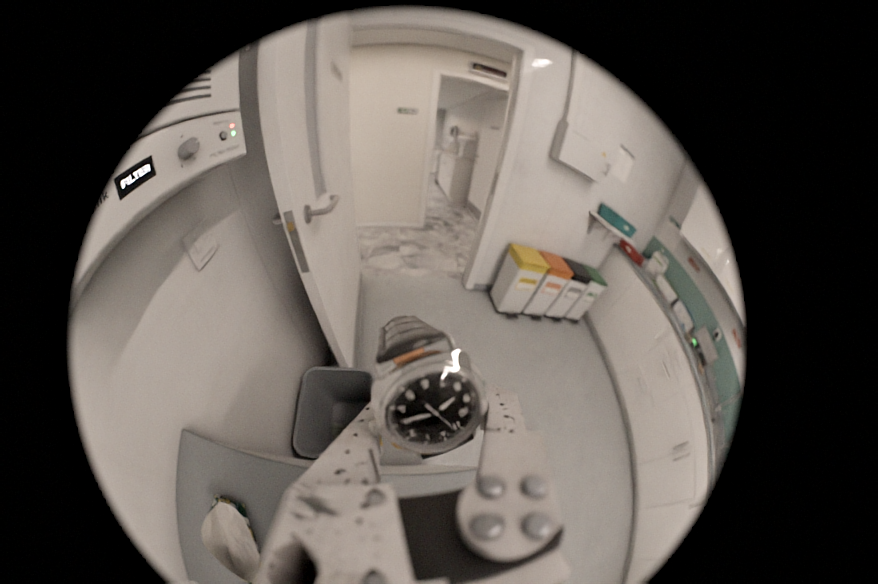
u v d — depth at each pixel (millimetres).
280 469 228
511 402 82
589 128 414
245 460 224
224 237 335
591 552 502
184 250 220
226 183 270
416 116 1214
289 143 236
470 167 2556
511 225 1232
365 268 1878
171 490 134
